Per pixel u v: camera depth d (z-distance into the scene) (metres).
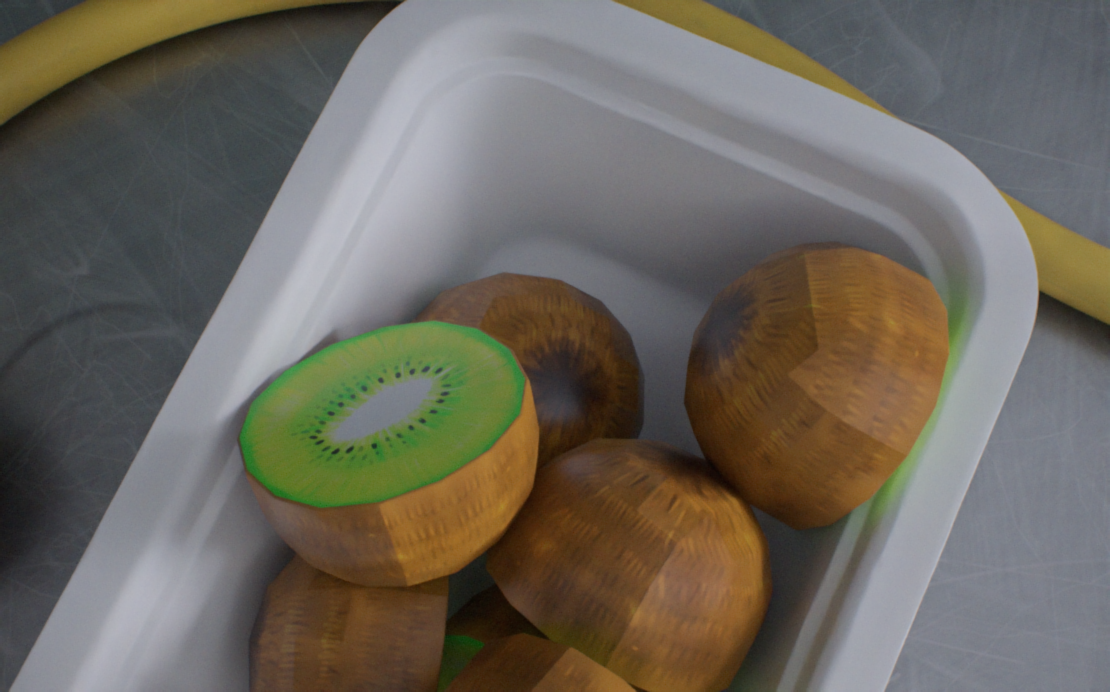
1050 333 0.383
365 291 0.343
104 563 0.310
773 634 0.327
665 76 0.333
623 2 0.390
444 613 0.317
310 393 0.317
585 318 0.347
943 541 0.307
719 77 0.332
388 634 0.313
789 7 0.406
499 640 0.305
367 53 0.336
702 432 0.319
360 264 0.337
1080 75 0.399
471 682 0.295
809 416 0.301
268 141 0.400
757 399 0.305
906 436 0.303
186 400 0.318
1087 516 0.372
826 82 0.384
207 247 0.394
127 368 0.387
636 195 0.362
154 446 0.316
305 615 0.317
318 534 0.293
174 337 0.388
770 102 0.330
